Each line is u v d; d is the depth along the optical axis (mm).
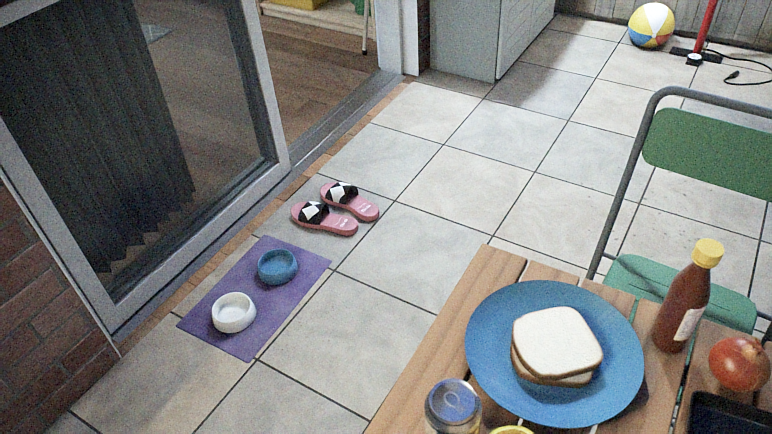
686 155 1202
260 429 1554
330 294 1880
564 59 2884
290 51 3118
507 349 846
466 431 646
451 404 655
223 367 1703
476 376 800
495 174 2268
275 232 2104
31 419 1537
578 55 2905
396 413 788
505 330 869
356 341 1742
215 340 1772
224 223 2096
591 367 791
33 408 1531
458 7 2599
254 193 2189
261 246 2054
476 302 916
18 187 1391
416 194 2209
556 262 1921
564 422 745
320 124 2583
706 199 2097
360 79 2859
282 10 3362
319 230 2098
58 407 1600
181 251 1951
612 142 2373
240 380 1668
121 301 1797
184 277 1969
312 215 2073
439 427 647
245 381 1664
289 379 1660
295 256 2009
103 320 1755
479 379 797
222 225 2090
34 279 1413
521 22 2733
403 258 1976
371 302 1846
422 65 2857
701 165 1192
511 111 2577
